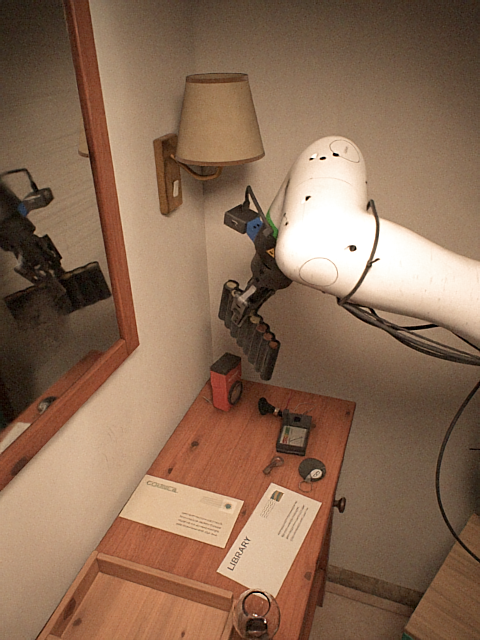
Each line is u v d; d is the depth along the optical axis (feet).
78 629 2.585
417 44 2.918
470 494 4.378
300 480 3.421
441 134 3.102
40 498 2.532
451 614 3.129
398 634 5.103
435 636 3.020
